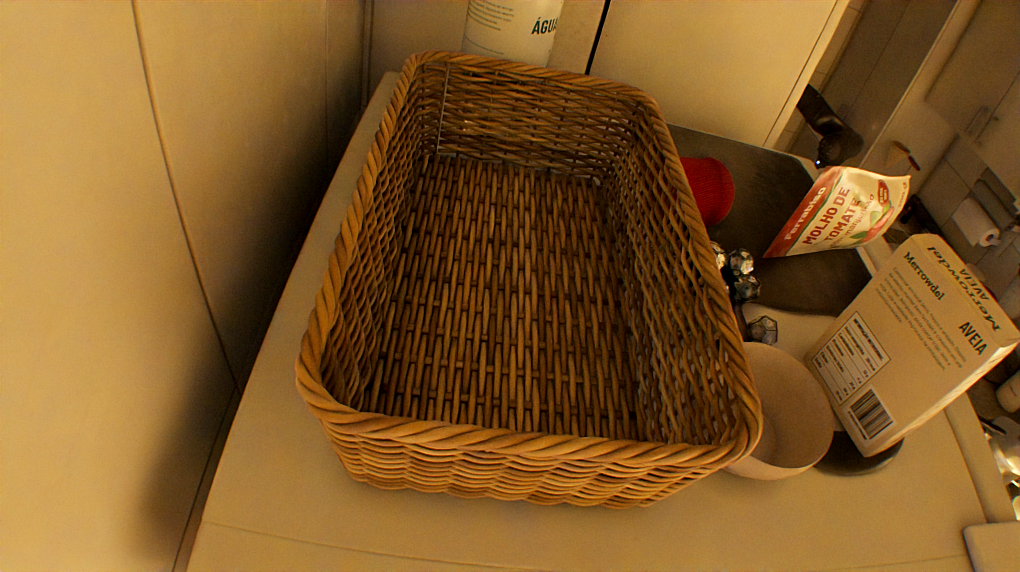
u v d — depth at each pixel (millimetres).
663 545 311
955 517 348
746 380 269
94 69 185
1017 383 1535
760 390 384
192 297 325
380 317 384
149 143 243
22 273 165
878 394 358
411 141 474
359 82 703
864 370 371
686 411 383
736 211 570
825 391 410
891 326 345
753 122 764
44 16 147
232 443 307
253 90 363
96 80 189
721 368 291
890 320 346
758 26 654
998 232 1859
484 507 312
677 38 680
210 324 360
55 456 193
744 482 350
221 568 257
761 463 305
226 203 357
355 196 313
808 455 332
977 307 288
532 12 460
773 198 607
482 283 423
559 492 288
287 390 340
